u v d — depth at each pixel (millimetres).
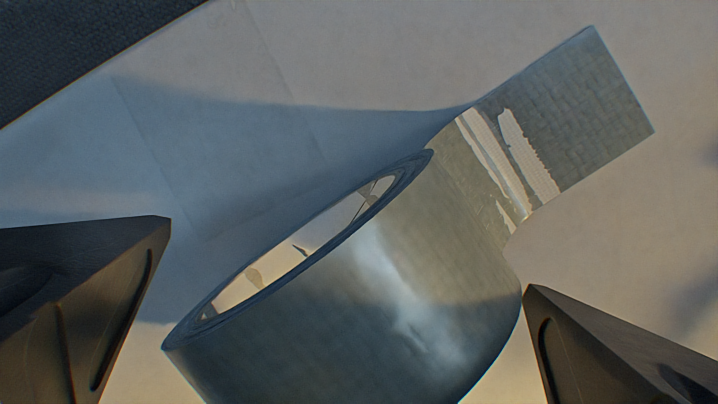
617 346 85
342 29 147
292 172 158
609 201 151
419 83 148
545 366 103
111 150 162
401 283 90
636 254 154
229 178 161
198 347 91
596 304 159
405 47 147
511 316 103
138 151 161
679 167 147
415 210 95
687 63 140
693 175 147
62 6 1151
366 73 149
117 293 80
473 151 148
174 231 167
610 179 149
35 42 1175
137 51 154
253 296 94
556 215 154
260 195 161
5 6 1164
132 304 92
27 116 163
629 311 158
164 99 157
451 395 91
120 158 162
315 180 158
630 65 141
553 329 104
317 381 87
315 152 156
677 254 153
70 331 63
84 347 69
